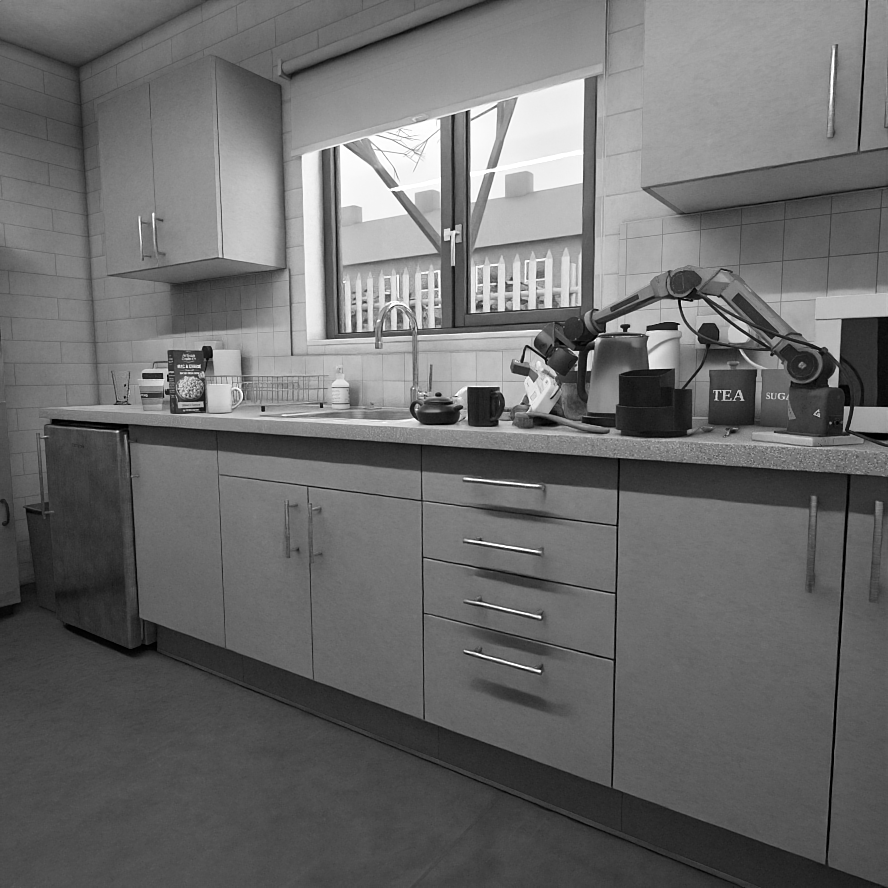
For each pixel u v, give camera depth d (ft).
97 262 11.360
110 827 5.048
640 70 5.983
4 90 10.296
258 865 4.648
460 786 5.520
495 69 6.722
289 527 6.353
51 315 11.036
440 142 7.667
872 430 4.043
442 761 5.809
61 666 7.843
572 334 4.994
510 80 6.639
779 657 3.980
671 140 4.878
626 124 6.094
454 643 5.355
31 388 10.844
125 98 8.686
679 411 4.255
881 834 3.758
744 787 4.164
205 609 7.244
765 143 4.533
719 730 4.220
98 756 5.988
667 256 5.959
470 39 6.857
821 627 3.838
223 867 4.631
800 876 4.224
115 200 9.026
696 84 4.748
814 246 5.306
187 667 7.795
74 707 6.874
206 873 4.576
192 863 4.671
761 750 4.086
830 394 3.767
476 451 5.072
